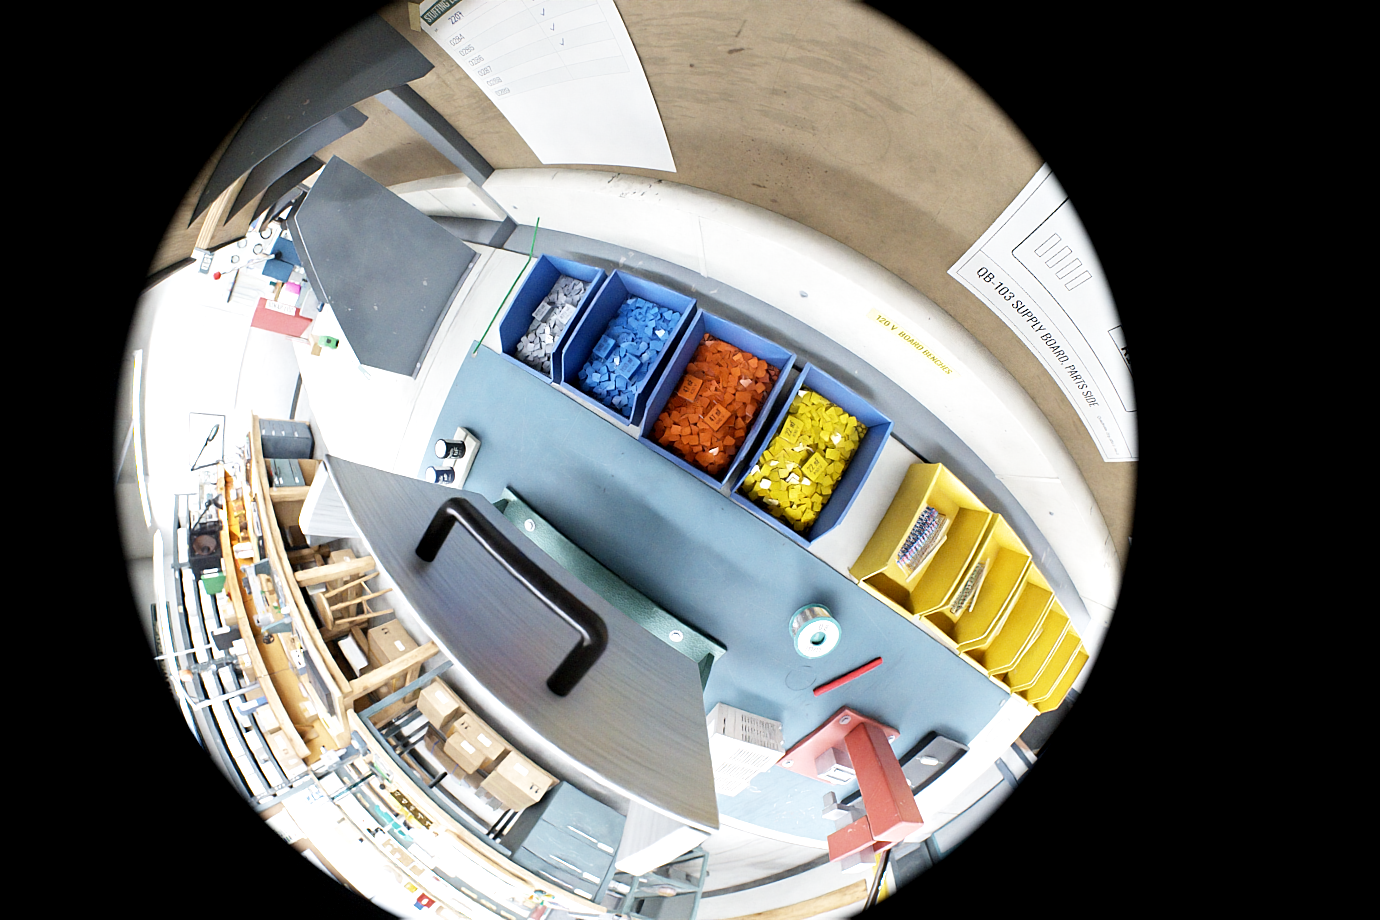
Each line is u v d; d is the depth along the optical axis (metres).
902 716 0.223
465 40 0.076
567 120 0.183
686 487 0.339
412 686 1.300
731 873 0.936
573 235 0.391
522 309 0.373
